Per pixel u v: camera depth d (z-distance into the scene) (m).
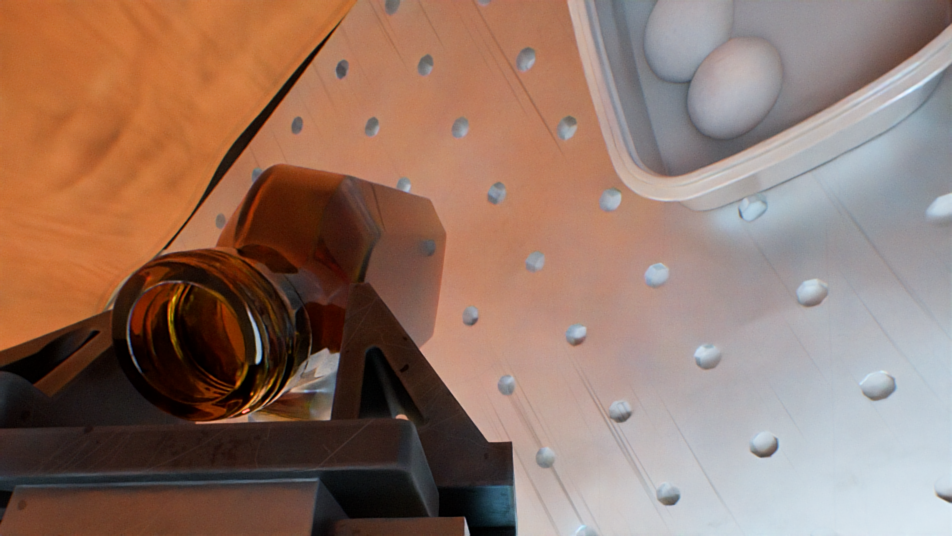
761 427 0.310
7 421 0.088
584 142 0.353
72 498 0.083
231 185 0.508
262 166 0.489
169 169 0.494
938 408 0.275
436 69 0.403
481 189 0.388
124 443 0.082
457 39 0.394
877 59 0.285
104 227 0.512
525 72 0.370
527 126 0.371
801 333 0.300
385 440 0.079
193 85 0.448
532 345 0.373
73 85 0.420
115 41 0.406
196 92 0.453
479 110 0.387
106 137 0.453
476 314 0.406
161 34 0.410
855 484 0.290
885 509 0.285
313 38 0.448
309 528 0.077
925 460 0.277
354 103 0.439
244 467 0.079
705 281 0.321
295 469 0.078
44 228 0.494
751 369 0.311
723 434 0.319
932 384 0.276
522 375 0.377
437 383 0.112
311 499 0.079
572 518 0.363
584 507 0.359
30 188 0.458
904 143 0.280
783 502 0.306
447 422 0.108
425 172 0.409
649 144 0.311
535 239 0.370
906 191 0.279
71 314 0.593
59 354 0.113
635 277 0.340
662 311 0.333
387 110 0.424
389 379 0.127
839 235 0.291
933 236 0.275
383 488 0.083
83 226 0.504
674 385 0.331
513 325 0.379
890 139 0.282
